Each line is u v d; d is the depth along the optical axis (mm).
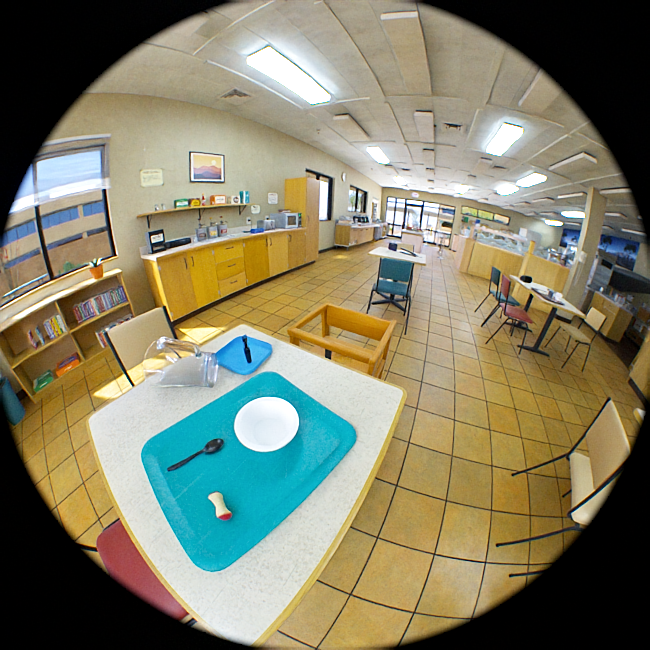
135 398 481
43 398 861
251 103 1958
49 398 898
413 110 1975
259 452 412
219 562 184
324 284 3627
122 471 285
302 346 2031
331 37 796
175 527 217
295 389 571
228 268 2701
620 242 2455
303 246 4215
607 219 2142
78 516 357
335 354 1118
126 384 1336
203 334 2118
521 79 605
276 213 3608
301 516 297
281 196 3913
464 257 5260
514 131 1444
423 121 2112
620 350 1814
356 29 676
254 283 3286
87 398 1083
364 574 508
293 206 3987
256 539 236
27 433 511
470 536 576
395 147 3743
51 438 635
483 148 2506
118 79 581
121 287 1673
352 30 693
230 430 453
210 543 219
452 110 1682
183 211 2278
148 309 2231
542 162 1923
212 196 2470
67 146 653
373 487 908
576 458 448
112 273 1508
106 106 759
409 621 269
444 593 353
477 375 1669
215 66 998
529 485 708
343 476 377
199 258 2240
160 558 161
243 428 428
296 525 281
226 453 397
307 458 410
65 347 1250
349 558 582
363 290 3450
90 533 324
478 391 1492
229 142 2406
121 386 1304
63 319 1078
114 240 1602
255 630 92
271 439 442
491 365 1786
